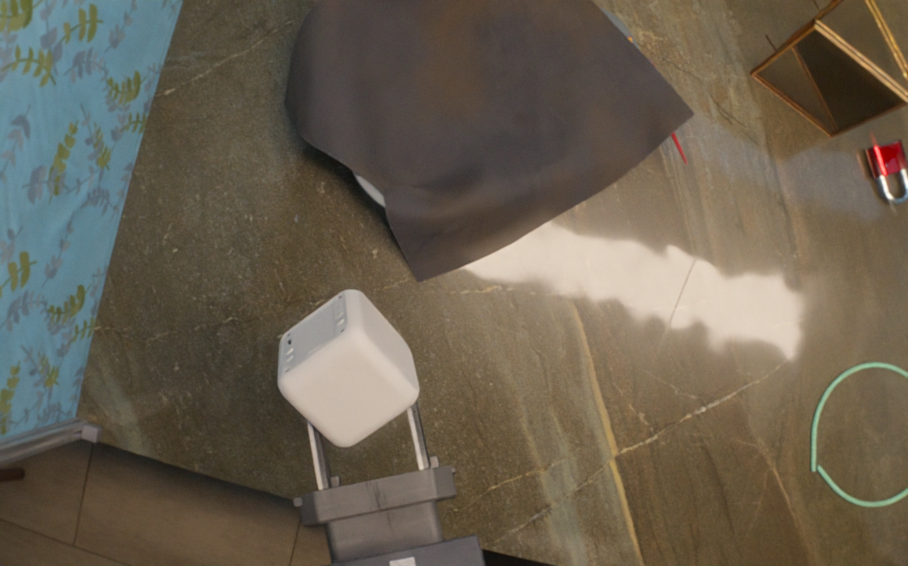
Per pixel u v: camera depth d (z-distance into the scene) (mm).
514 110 883
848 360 880
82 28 693
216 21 898
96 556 1583
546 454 879
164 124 894
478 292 885
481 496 877
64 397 844
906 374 874
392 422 881
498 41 878
